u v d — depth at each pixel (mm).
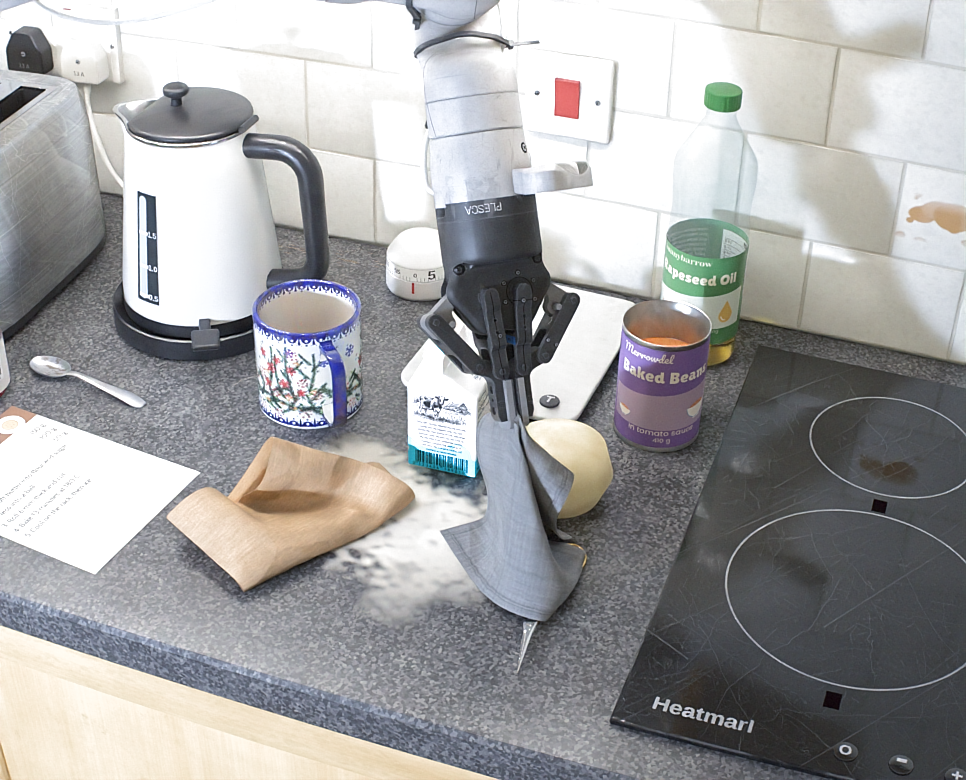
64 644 1154
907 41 1298
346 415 1301
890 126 1346
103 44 1584
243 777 1207
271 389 1327
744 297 1494
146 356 1431
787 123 1380
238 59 1548
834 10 1307
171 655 1112
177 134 1332
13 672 1245
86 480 1271
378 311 1506
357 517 1214
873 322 1458
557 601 1141
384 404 1374
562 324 1149
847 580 1177
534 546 1132
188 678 1120
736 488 1273
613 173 1471
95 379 1383
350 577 1180
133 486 1266
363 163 1564
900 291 1430
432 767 1109
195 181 1349
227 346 1423
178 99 1370
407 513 1246
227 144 1349
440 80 1093
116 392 1370
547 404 1344
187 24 1546
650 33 1380
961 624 1135
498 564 1162
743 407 1371
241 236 1394
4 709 1282
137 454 1303
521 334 1130
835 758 1023
